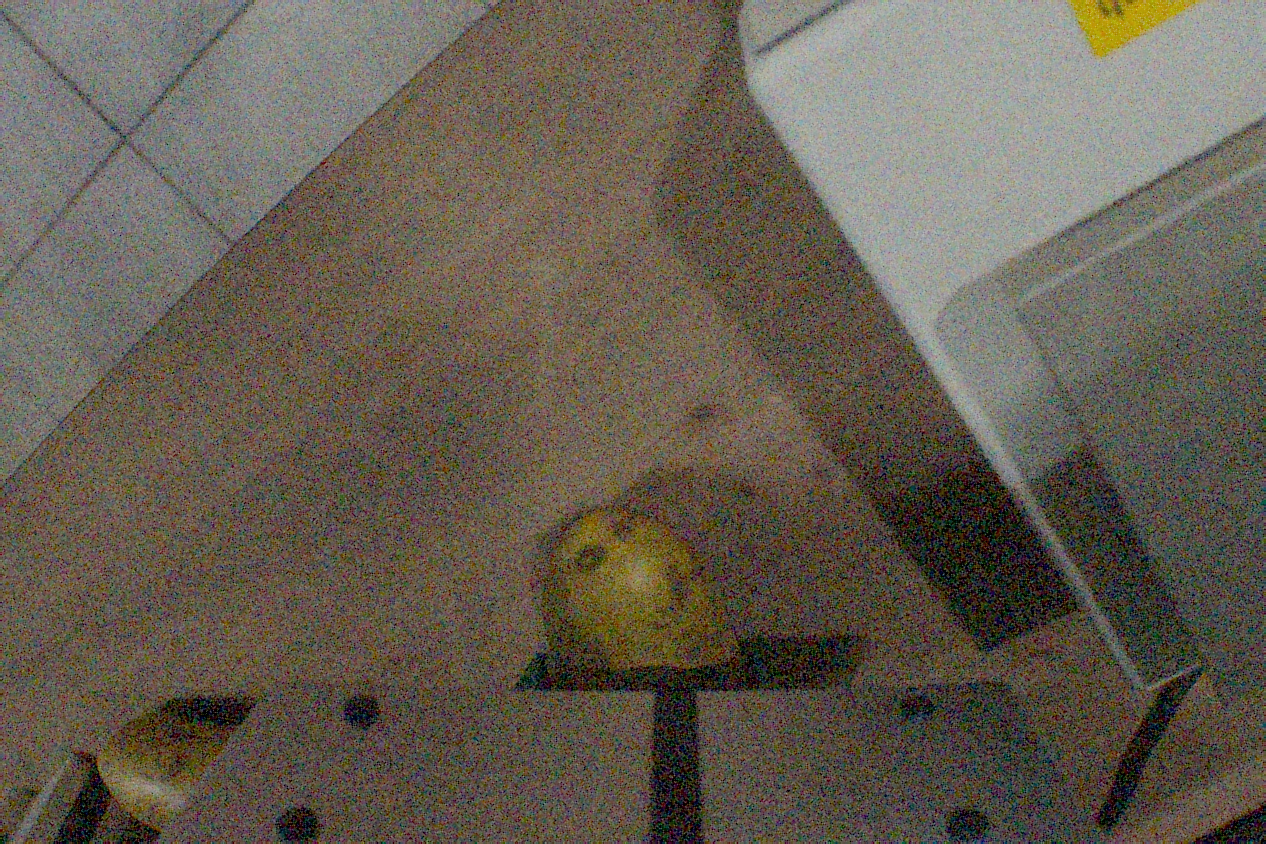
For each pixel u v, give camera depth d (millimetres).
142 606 227
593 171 174
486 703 159
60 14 861
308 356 191
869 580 225
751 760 145
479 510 212
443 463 205
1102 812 282
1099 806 280
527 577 222
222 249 993
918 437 205
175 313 186
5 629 232
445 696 160
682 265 184
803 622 232
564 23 161
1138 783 275
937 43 115
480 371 194
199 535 215
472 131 170
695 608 187
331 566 220
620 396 198
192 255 995
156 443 201
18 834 250
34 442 1114
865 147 121
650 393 198
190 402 196
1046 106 119
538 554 219
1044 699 251
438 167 173
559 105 168
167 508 211
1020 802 133
